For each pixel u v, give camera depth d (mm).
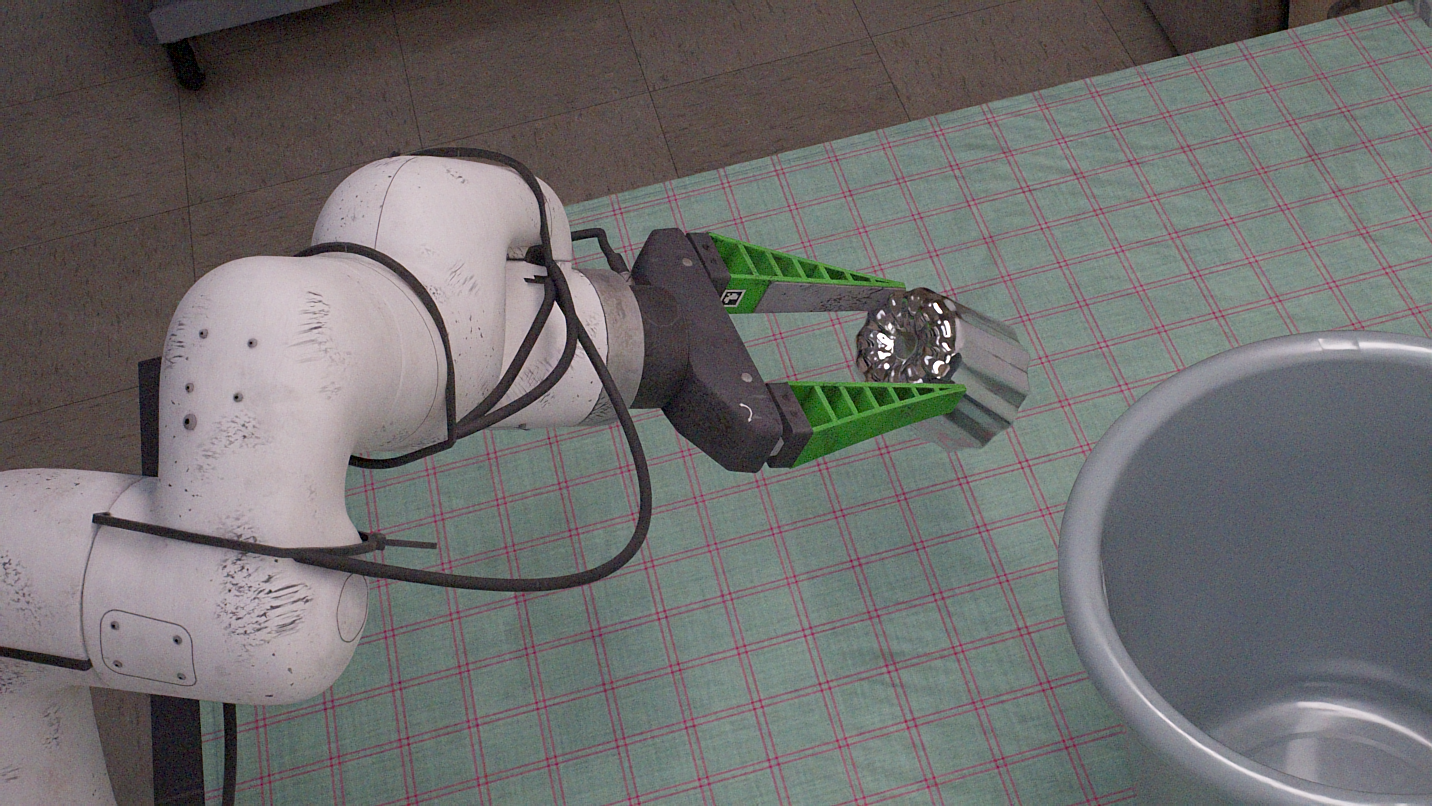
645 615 1330
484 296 899
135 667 769
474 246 894
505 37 2931
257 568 754
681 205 1594
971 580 1326
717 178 1611
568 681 1300
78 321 2608
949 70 2795
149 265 2669
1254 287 1481
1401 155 1561
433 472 1429
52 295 2646
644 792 1240
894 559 1343
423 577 781
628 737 1268
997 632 1297
